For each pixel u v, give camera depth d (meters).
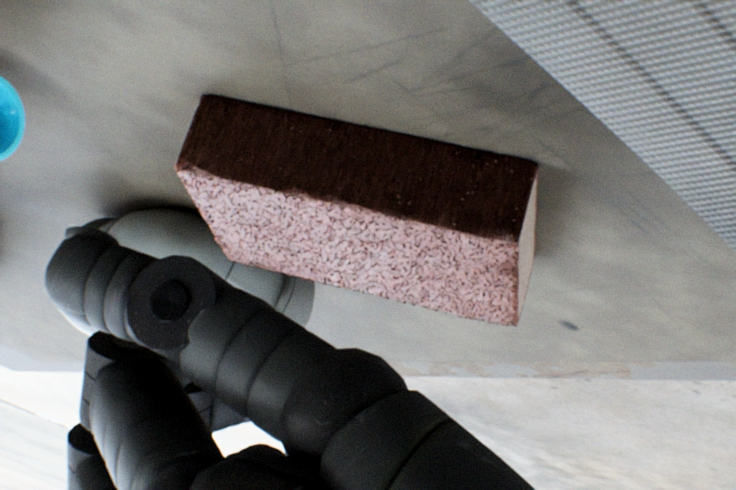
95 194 0.454
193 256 0.421
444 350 0.514
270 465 0.181
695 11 0.165
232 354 0.191
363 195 0.326
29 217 0.506
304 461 0.184
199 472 0.180
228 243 0.382
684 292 0.380
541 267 0.395
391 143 0.331
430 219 0.321
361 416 0.180
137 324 0.199
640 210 0.334
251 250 0.383
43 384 4.685
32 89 0.378
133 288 0.201
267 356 0.190
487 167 0.325
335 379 0.184
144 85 0.351
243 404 0.192
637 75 0.184
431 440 0.176
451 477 0.171
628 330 0.427
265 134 0.336
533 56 0.188
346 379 0.184
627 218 0.342
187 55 0.325
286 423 0.186
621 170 0.316
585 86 0.192
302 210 0.338
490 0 0.177
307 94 0.327
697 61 0.176
